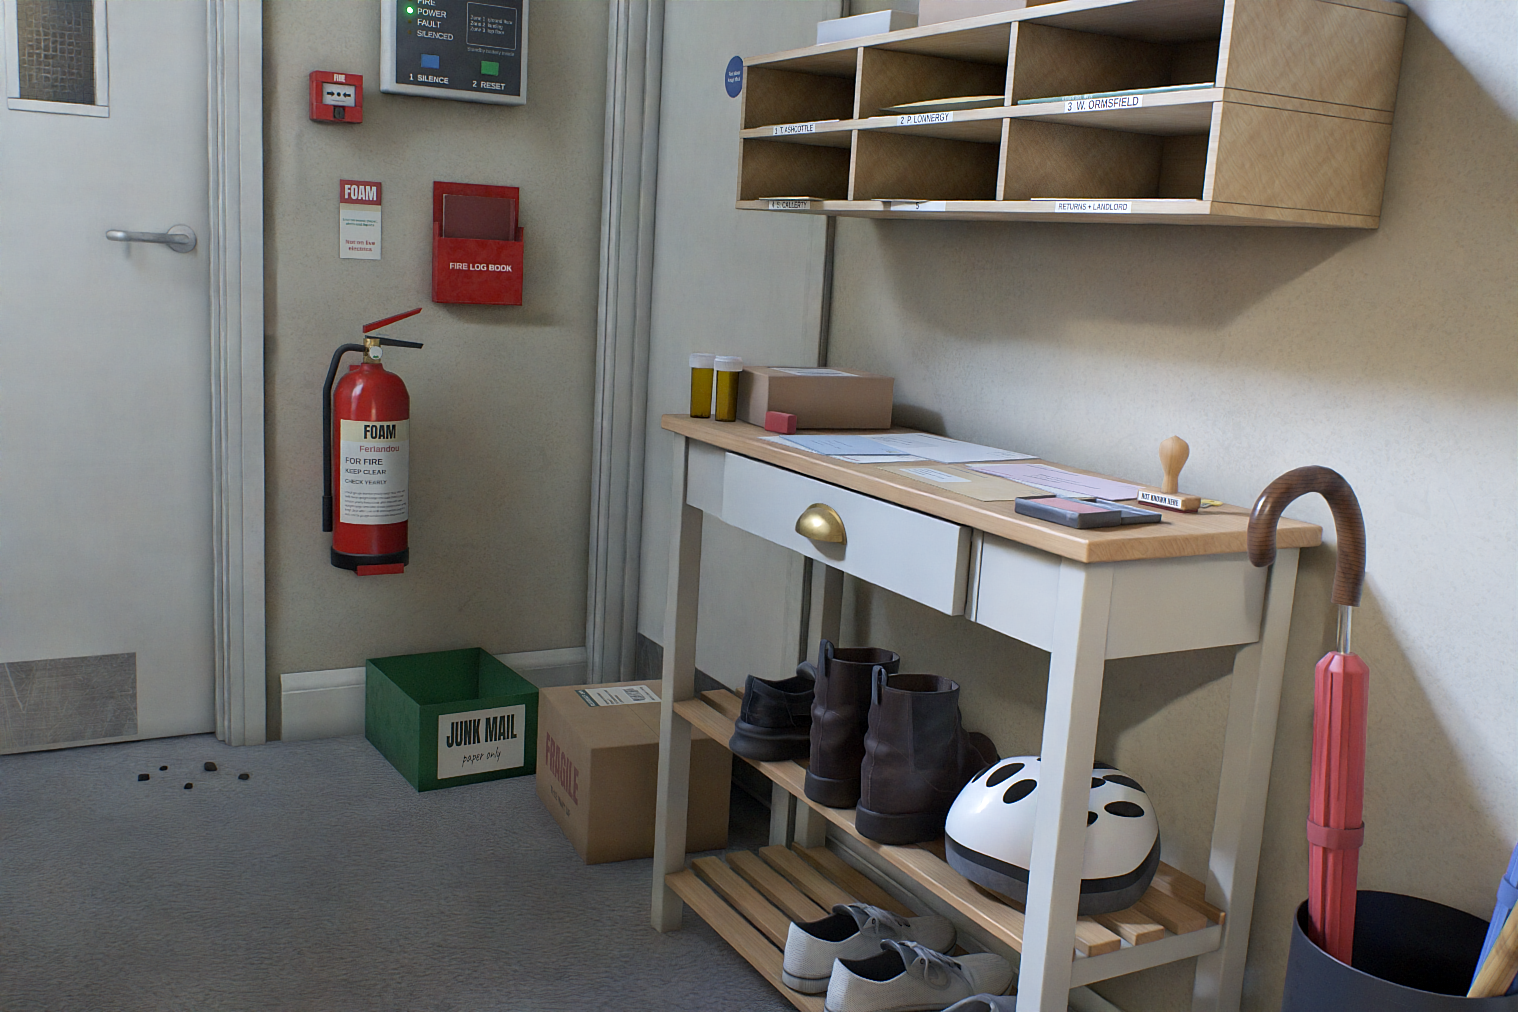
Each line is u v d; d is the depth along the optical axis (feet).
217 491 9.206
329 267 9.156
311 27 8.831
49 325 8.657
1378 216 4.633
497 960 6.851
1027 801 4.954
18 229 8.481
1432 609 4.528
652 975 6.795
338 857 7.863
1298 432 4.952
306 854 7.877
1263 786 4.971
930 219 6.693
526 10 9.251
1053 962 4.629
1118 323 5.693
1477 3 4.315
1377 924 4.463
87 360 8.794
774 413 6.371
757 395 6.555
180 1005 6.303
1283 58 4.293
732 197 8.931
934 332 6.759
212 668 9.513
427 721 8.769
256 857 7.804
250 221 8.817
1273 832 5.117
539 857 8.010
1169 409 5.473
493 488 9.977
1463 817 4.463
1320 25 4.341
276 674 9.487
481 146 9.481
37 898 7.200
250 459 9.087
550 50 9.584
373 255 9.267
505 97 9.292
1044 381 6.093
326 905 7.303
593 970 6.809
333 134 9.013
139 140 8.703
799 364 8.306
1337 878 4.218
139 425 9.009
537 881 7.711
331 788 8.815
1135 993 5.761
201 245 8.985
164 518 9.187
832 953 6.066
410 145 9.257
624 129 9.729
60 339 8.700
